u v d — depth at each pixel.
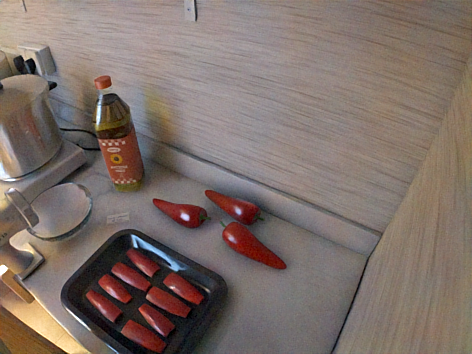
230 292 0.520
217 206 0.672
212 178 0.690
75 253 0.570
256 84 0.491
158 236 0.609
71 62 0.749
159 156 0.755
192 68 0.542
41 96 0.591
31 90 0.577
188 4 0.453
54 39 0.729
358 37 0.357
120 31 0.579
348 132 0.452
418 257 0.245
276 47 0.430
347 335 0.400
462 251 0.156
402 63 0.345
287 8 0.383
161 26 0.517
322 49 0.394
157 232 0.617
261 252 0.545
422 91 0.350
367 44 0.356
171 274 0.531
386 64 0.357
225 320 0.481
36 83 0.603
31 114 0.583
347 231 0.559
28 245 0.564
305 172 0.549
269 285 0.530
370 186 0.487
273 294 0.517
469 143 0.214
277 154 0.560
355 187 0.506
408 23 0.311
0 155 0.571
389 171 0.450
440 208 0.237
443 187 0.251
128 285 0.523
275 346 0.447
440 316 0.146
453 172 0.235
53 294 0.499
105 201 0.679
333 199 0.550
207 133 0.629
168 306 0.483
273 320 0.481
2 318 0.284
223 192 0.699
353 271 0.547
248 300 0.509
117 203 0.675
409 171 0.429
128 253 0.563
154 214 0.653
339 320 0.476
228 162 0.648
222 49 0.483
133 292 0.513
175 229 0.624
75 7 0.605
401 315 0.217
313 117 0.471
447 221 0.206
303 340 0.453
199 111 0.602
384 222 0.514
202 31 0.480
